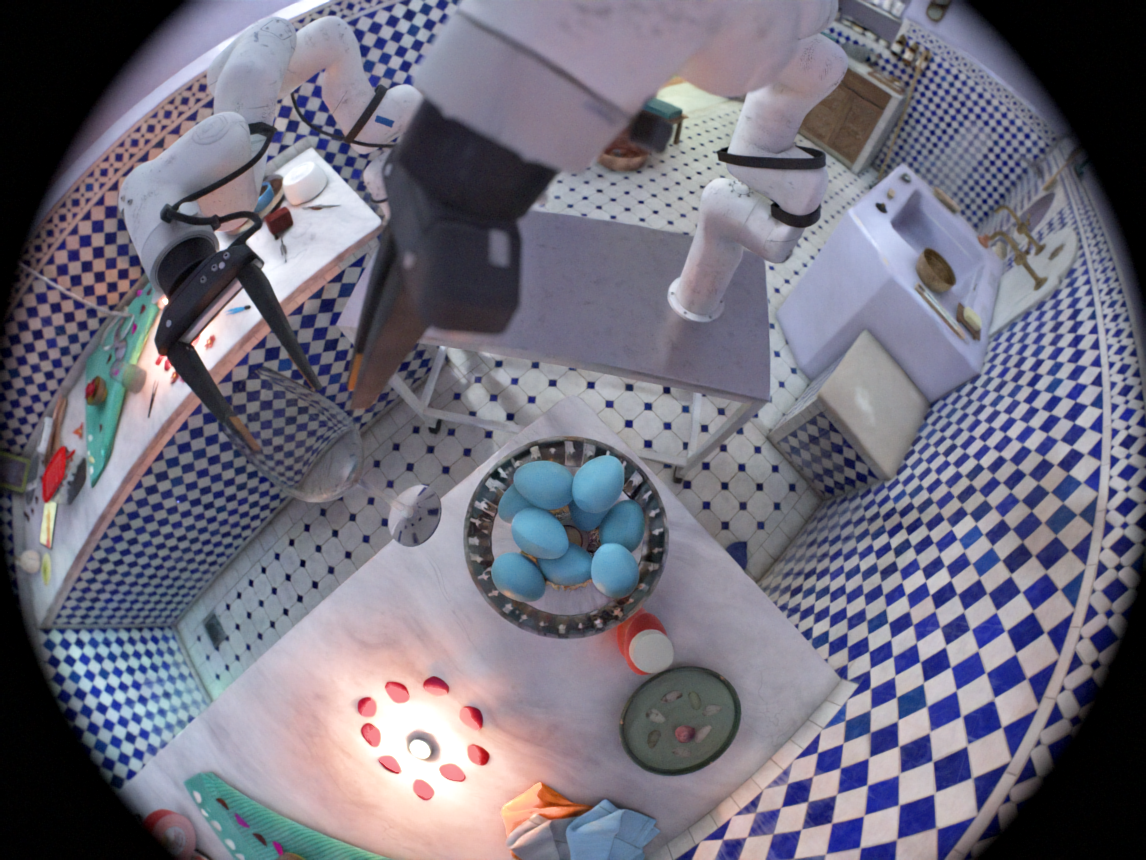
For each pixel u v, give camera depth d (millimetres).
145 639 973
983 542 471
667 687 548
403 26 891
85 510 624
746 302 828
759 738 535
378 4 755
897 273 960
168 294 203
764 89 354
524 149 100
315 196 953
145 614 988
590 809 481
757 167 445
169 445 773
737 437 1542
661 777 518
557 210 1926
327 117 1018
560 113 92
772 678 572
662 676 554
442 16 940
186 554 1066
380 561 637
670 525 662
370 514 1438
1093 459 287
